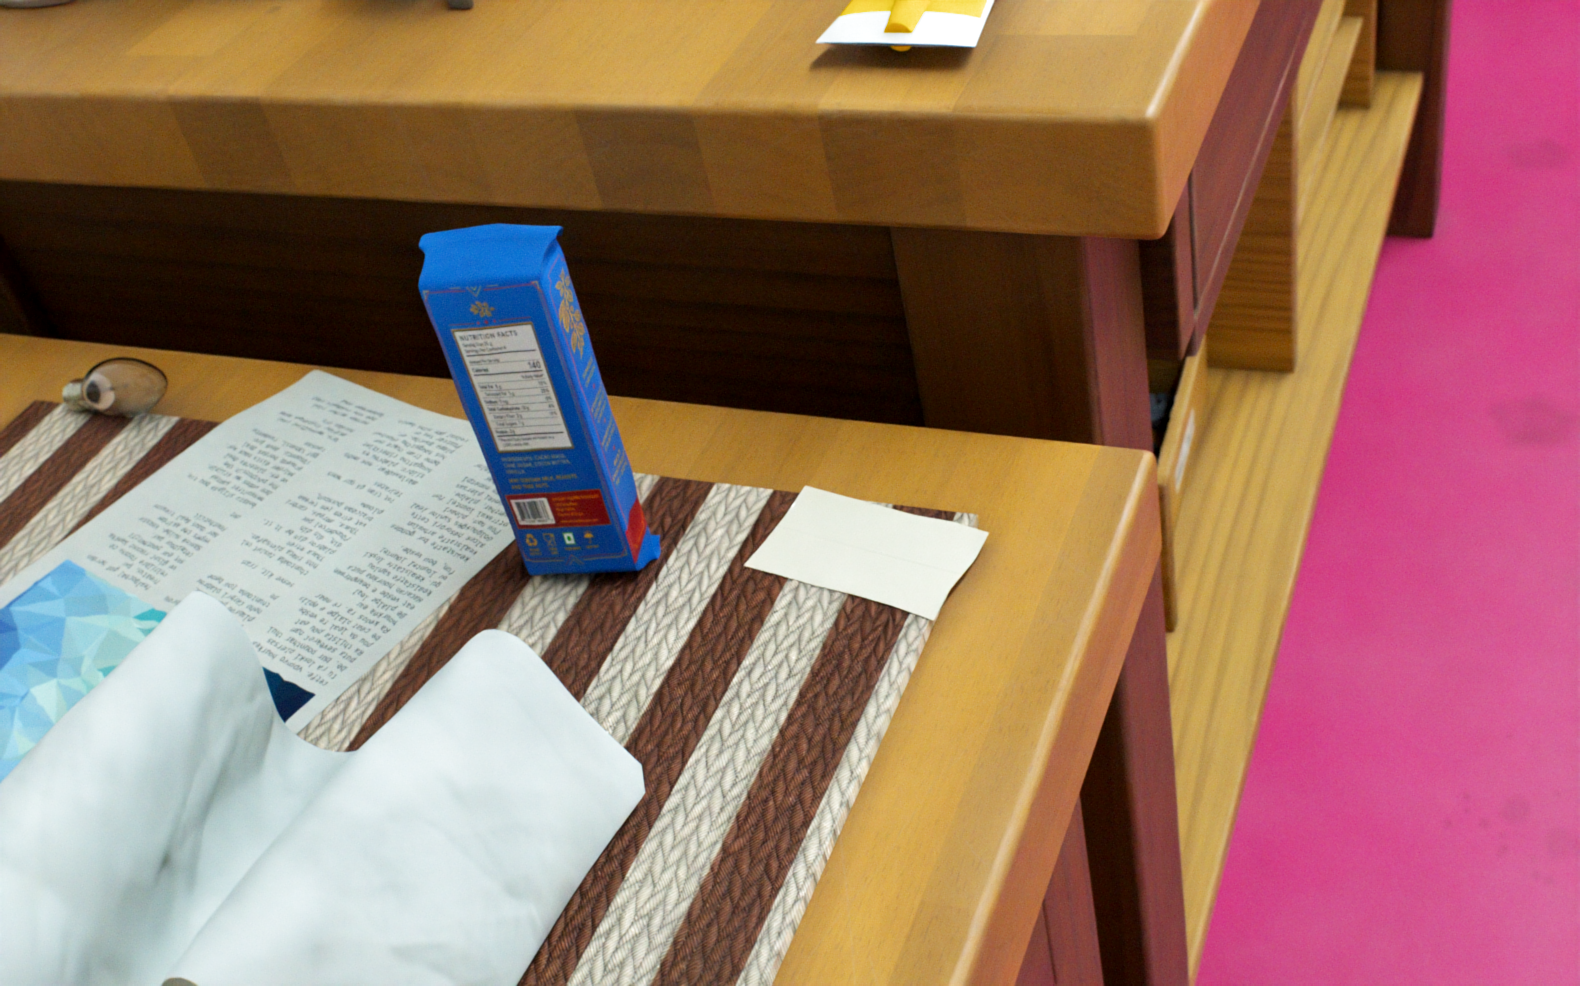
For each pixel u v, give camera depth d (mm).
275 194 659
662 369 643
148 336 752
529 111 540
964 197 499
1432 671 1395
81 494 587
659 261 606
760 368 623
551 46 566
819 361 609
